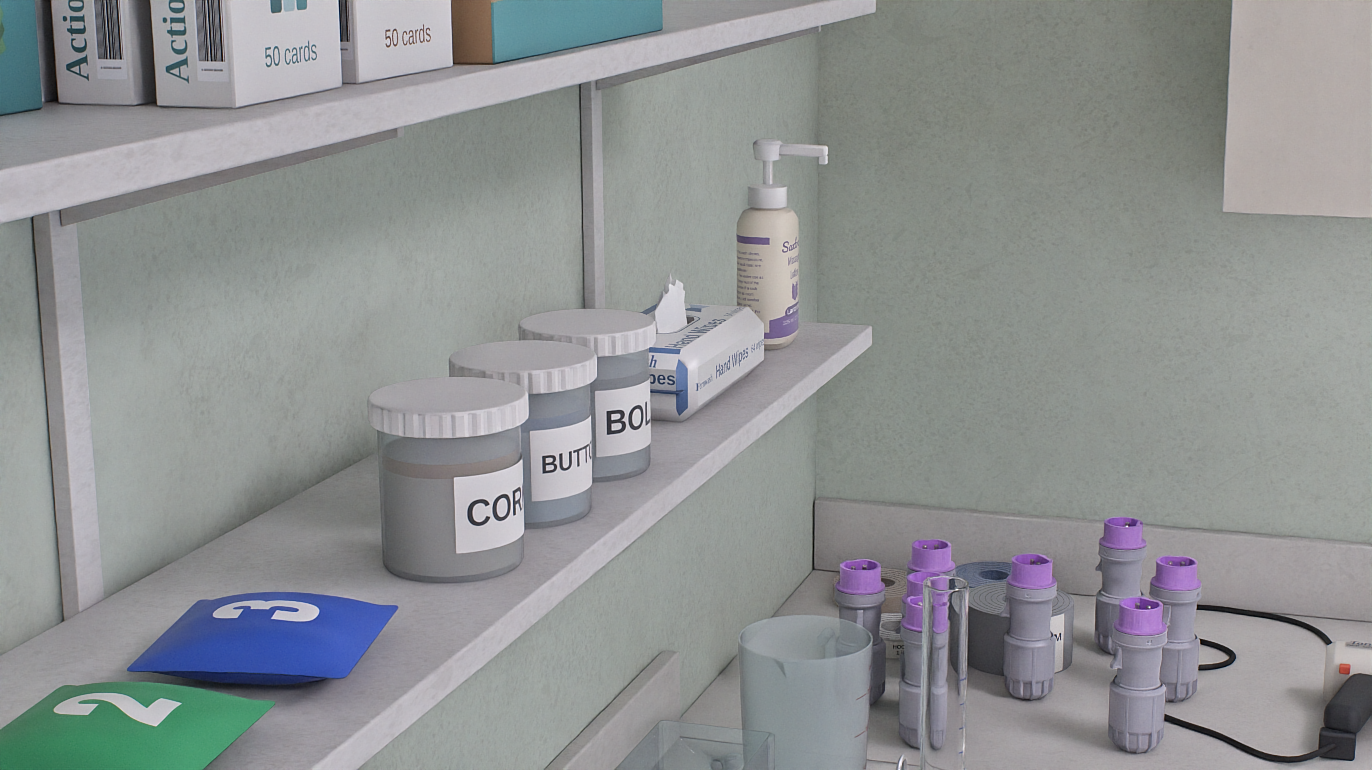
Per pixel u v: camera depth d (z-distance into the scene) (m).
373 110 1.075
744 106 2.540
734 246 2.538
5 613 1.247
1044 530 2.854
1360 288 2.678
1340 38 2.307
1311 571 2.753
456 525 1.329
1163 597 2.452
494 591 1.323
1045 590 2.457
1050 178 2.772
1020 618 2.472
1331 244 2.678
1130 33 2.700
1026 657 2.473
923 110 2.805
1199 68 2.683
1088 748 2.355
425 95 1.130
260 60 1.024
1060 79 2.740
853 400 2.922
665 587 2.378
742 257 1.981
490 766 1.942
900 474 2.924
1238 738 2.379
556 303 2.021
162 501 1.398
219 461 1.462
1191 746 2.358
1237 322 2.735
